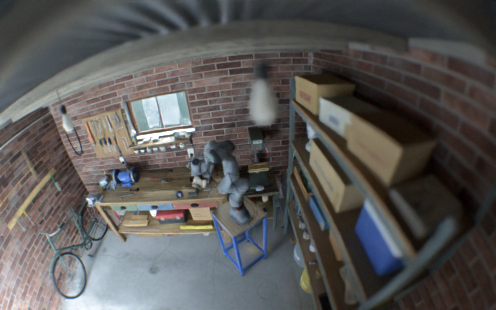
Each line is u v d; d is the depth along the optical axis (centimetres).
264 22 58.9
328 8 44.4
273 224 252.4
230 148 143.3
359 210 97.3
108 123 200.1
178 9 39.5
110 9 27.3
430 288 48.7
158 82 188.1
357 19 51.3
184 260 221.1
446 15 10.3
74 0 8.5
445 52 41.1
